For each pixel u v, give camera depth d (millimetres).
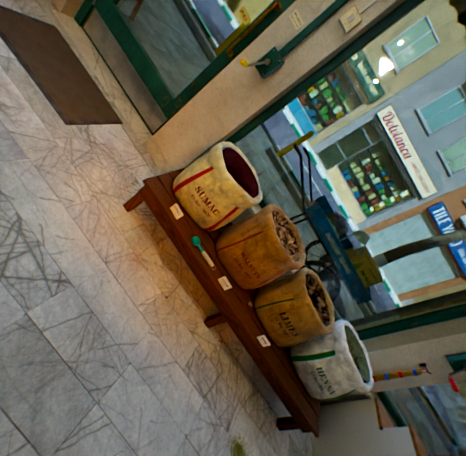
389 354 1791
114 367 1042
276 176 4474
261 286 1655
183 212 1435
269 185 3901
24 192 1071
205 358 1436
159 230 1605
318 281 1668
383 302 8010
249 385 1616
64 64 1584
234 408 1438
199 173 1322
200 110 1661
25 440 771
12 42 1358
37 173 1150
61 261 1063
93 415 920
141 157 1785
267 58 1374
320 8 1292
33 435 788
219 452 1246
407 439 1603
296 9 1324
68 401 883
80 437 868
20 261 952
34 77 1367
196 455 1150
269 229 1313
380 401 2066
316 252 4320
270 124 6294
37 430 798
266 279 1431
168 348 1279
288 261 1321
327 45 1331
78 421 881
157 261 1479
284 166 5034
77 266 1106
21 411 789
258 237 1353
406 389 5059
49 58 1509
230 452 1294
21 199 1049
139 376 1105
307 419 1482
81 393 920
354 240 9171
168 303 1405
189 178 1341
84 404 913
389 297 9926
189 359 1349
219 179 1270
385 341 1844
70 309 1010
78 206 1236
